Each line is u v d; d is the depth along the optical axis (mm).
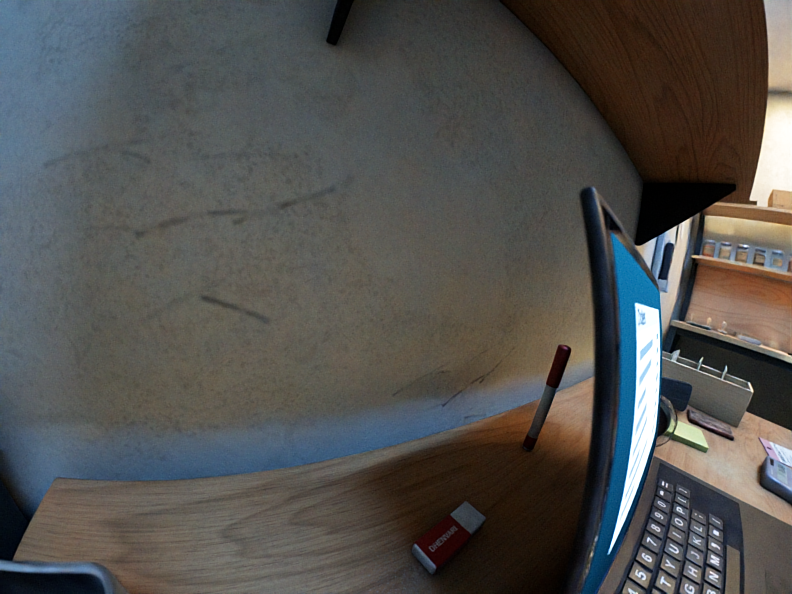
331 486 186
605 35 183
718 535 97
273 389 192
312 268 185
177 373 155
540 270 325
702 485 160
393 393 253
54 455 111
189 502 137
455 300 261
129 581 72
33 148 75
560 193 311
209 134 130
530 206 285
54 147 83
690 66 156
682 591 70
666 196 447
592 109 315
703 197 371
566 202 323
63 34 58
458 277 255
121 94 96
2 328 83
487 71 210
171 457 162
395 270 218
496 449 258
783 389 680
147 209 124
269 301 176
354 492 184
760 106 126
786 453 168
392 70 171
